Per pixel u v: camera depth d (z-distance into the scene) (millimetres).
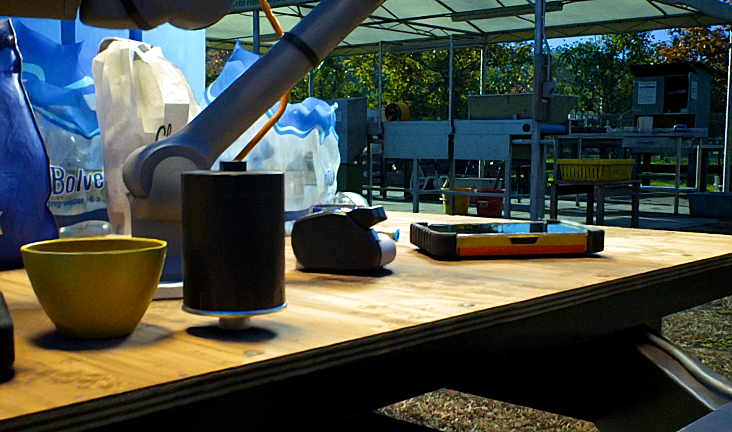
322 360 622
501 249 1089
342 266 952
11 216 975
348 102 8116
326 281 911
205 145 848
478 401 2327
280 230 660
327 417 636
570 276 955
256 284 645
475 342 765
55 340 634
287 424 607
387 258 971
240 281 640
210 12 826
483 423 2124
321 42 887
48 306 627
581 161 6848
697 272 1098
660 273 1020
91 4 798
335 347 631
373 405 672
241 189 633
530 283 905
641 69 12211
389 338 674
